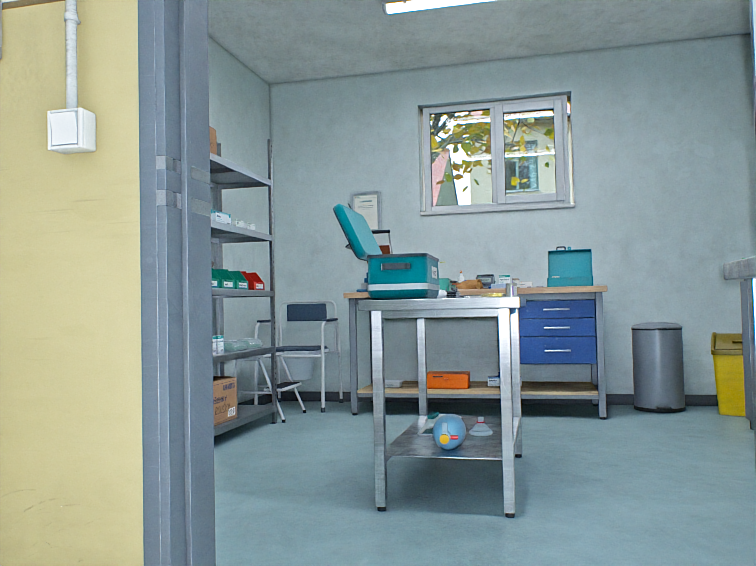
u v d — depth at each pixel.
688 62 5.010
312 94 5.704
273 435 4.144
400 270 2.576
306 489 2.894
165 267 1.236
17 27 1.341
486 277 5.033
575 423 4.321
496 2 4.320
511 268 5.274
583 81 5.184
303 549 2.175
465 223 5.369
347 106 5.628
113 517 1.260
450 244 5.393
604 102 5.144
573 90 5.200
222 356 3.853
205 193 1.388
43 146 1.319
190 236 1.299
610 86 5.136
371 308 2.545
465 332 5.345
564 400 5.147
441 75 5.447
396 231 5.500
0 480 1.321
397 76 5.534
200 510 1.329
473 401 5.310
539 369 5.203
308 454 3.584
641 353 4.738
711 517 2.402
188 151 1.301
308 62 5.302
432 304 2.490
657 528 2.299
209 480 1.368
